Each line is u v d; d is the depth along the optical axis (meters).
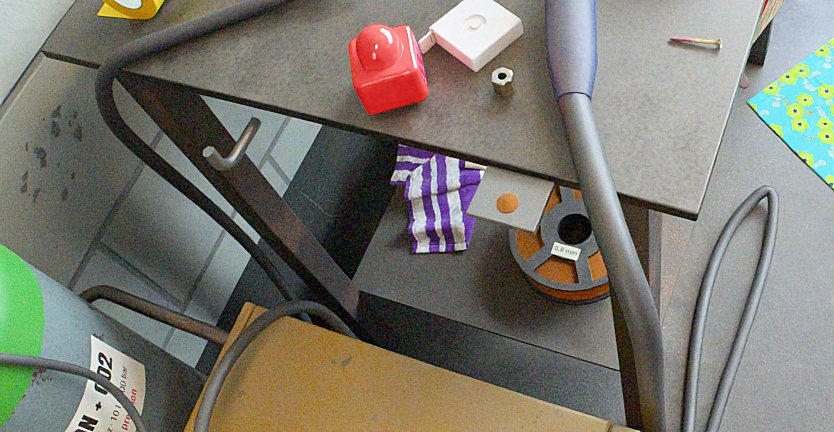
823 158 1.513
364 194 1.390
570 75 0.522
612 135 0.535
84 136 0.740
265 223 0.890
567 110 0.518
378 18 0.587
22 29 0.627
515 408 0.650
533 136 0.536
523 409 0.649
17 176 0.667
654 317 0.515
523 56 0.566
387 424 0.645
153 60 0.580
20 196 0.677
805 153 1.518
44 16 0.647
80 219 0.764
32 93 0.659
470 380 0.661
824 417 1.303
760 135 1.542
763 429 1.297
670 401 1.322
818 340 1.361
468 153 0.532
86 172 0.756
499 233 1.208
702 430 1.299
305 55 0.574
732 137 1.541
